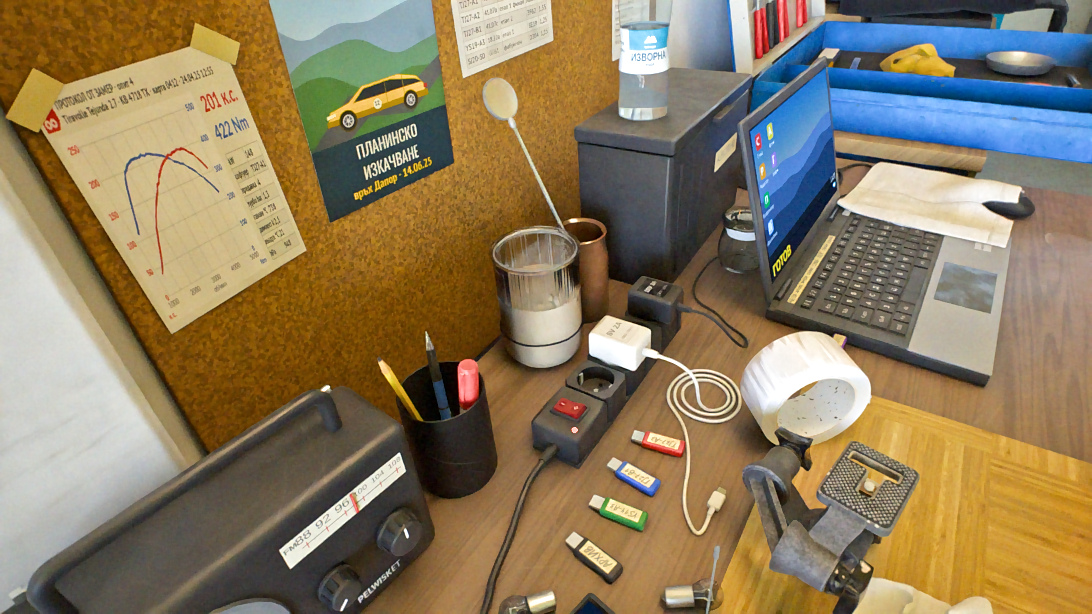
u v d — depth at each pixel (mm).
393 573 476
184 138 470
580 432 557
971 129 1068
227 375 562
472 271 851
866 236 858
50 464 348
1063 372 633
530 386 670
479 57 740
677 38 1277
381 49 610
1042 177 2691
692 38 1349
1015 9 1519
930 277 766
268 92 521
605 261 725
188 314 512
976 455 549
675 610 451
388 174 665
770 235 715
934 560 467
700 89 840
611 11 986
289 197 568
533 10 806
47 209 417
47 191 414
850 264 799
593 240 697
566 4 871
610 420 611
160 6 432
